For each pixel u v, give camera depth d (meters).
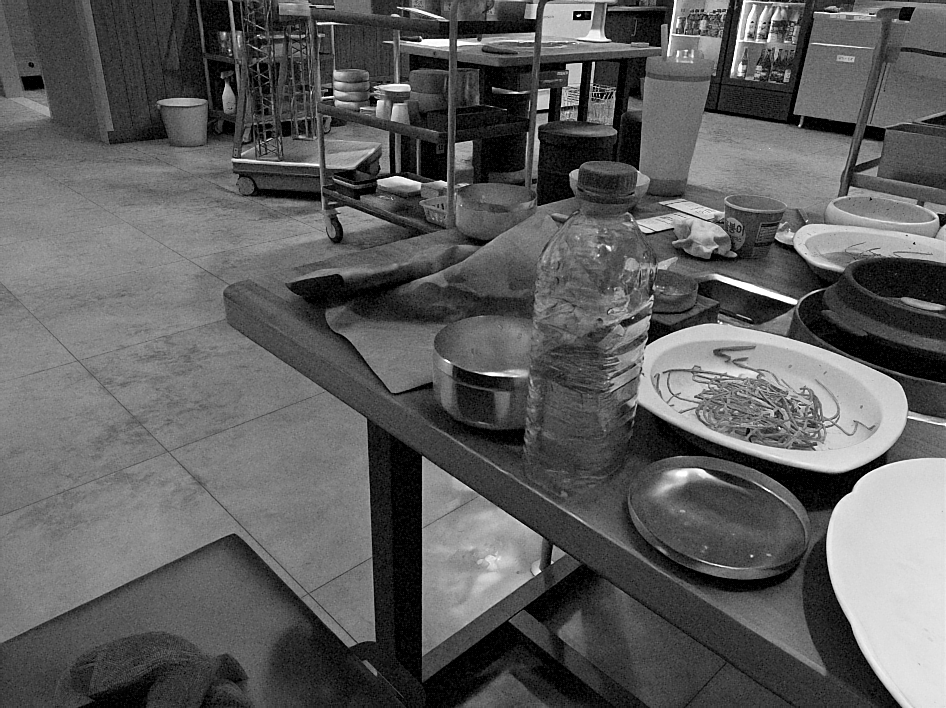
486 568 1.431
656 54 3.722
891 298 0.710
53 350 2.166
